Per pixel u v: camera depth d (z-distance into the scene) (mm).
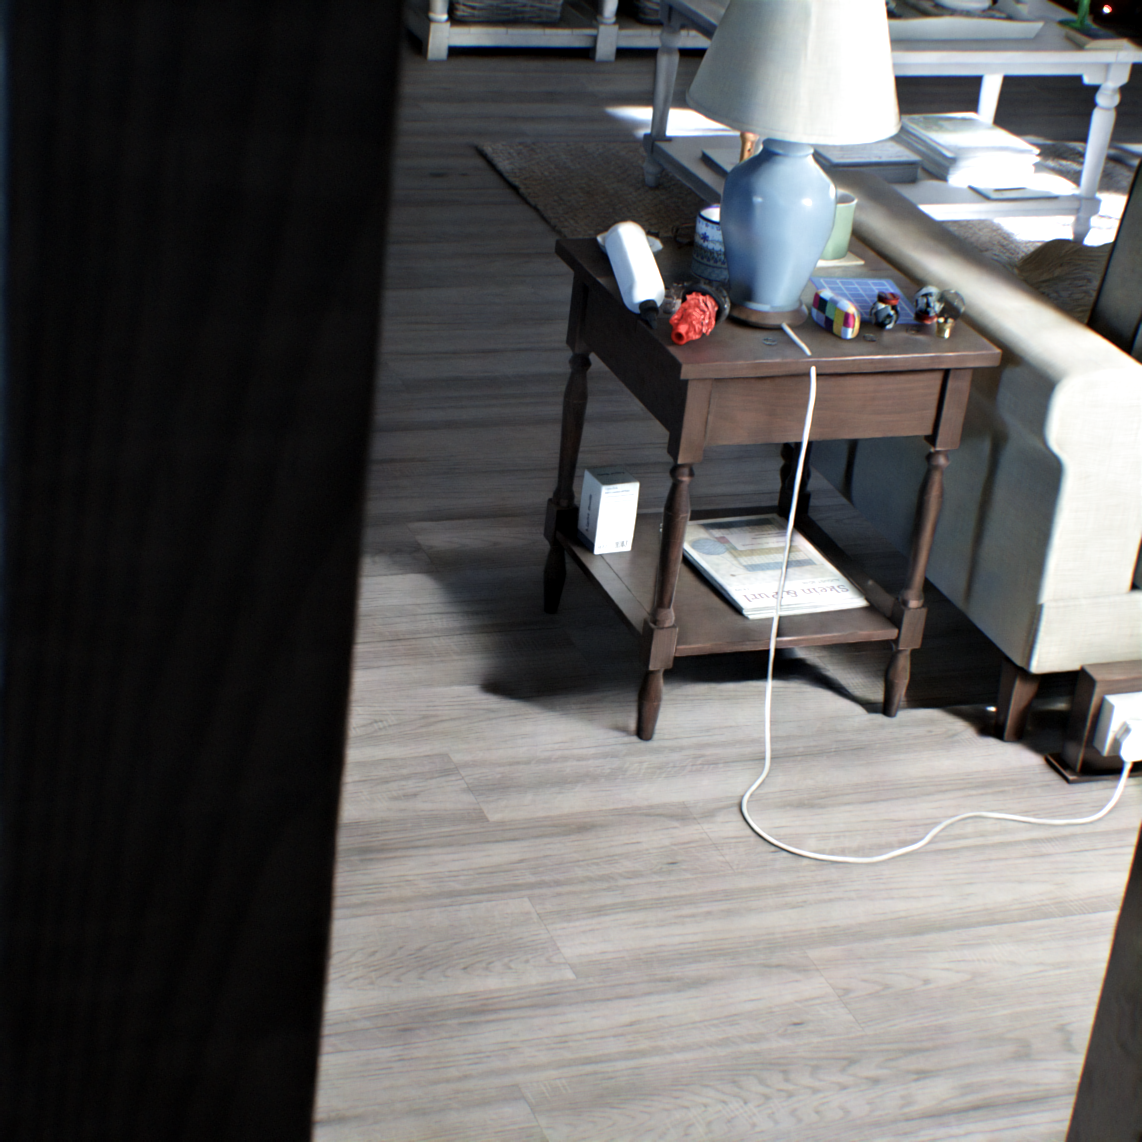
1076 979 3495
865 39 3574
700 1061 3241
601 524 4106
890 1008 3387
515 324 5453
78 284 614
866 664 4246
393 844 3608
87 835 684
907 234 4254
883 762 3963
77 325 618
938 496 3917
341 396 652
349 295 640
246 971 722
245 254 625
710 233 3902
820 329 3803
